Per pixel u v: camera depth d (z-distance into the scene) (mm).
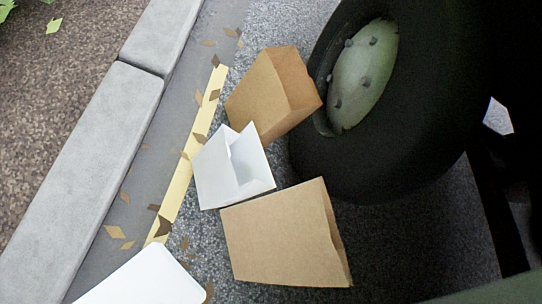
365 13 577
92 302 545
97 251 618
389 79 404
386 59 452
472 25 280
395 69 386
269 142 727
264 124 616
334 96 609
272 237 475
